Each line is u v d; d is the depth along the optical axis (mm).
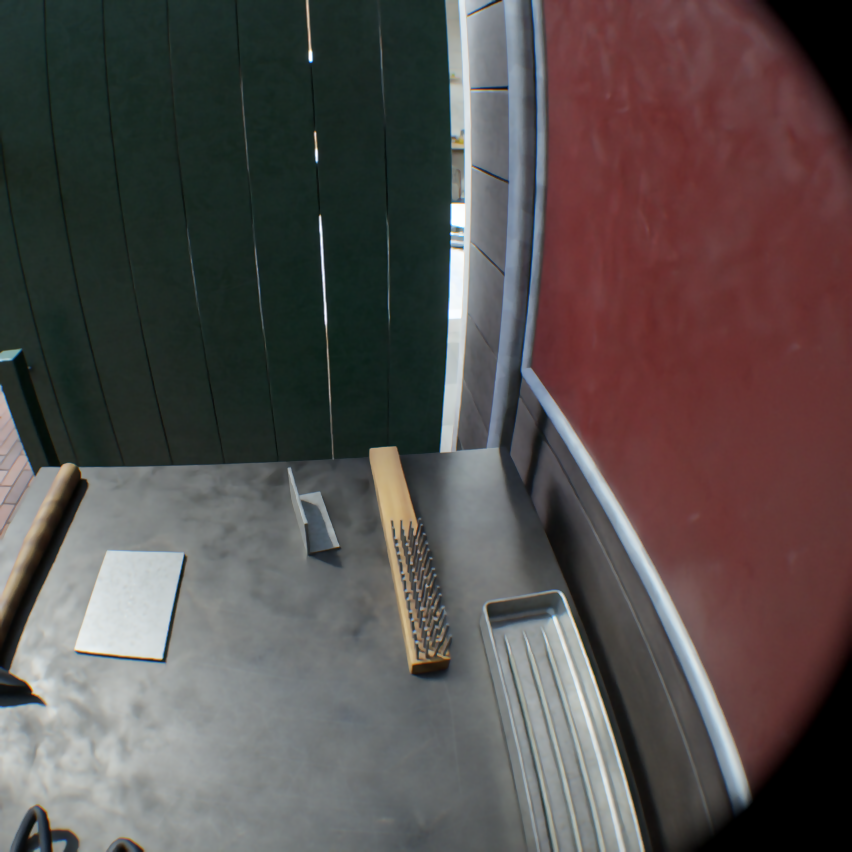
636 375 343
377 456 569
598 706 288
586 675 316
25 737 296
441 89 786
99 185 845
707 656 230
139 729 318
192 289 955
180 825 251
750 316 210
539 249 502
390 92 789
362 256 936
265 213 891
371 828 251
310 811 265
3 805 237
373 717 329
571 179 411
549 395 516
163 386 1052
